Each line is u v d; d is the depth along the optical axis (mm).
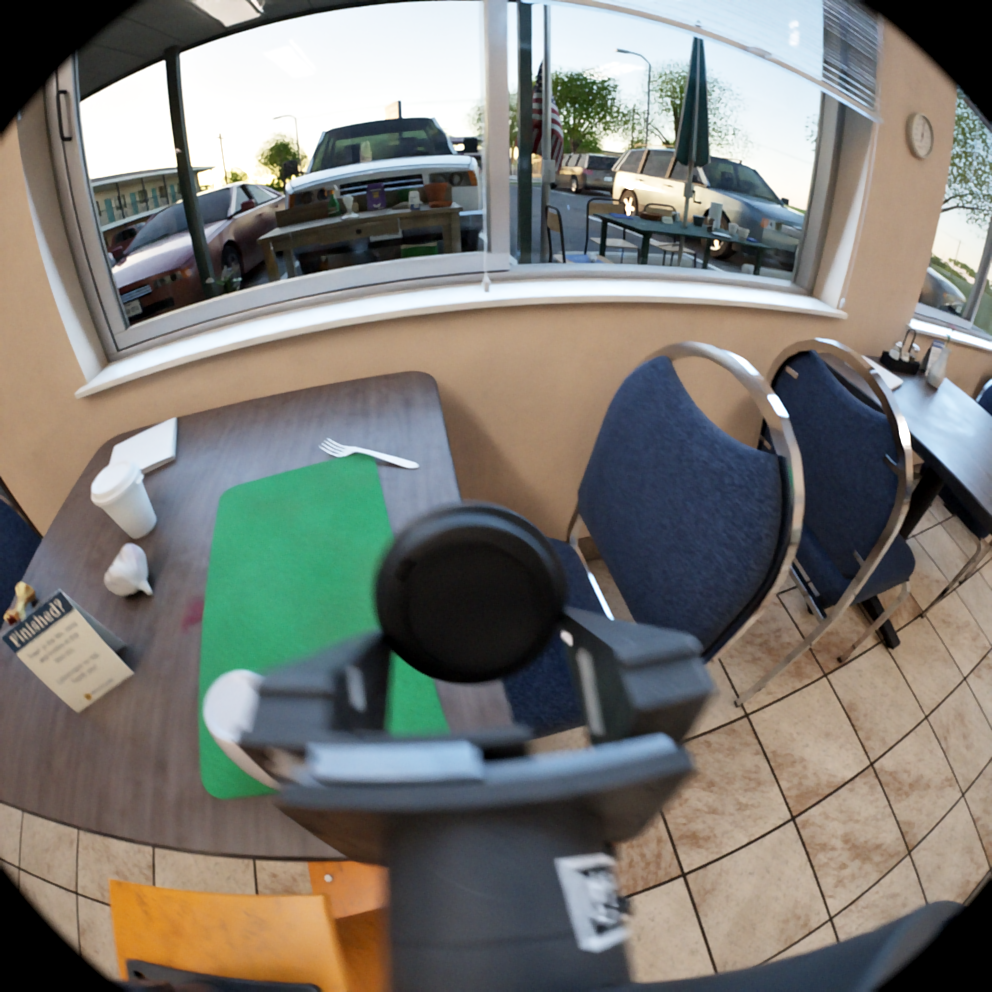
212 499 550
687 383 1024
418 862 76
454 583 177
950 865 475
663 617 576
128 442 655
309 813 82
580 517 896
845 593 680
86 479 598
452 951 56
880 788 746
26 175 320
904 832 622
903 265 843
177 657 369
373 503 536
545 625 179
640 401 614
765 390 429
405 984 52
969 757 698
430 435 645
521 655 180
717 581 477
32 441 672
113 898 167
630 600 659
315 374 815
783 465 411
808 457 749
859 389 820
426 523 177
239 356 743
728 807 819
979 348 1155
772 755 900
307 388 774
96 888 511
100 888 516
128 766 272
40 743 256
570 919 63
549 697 631
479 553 176
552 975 51
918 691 929
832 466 677
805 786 816
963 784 643
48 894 415
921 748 789
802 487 403
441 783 90
